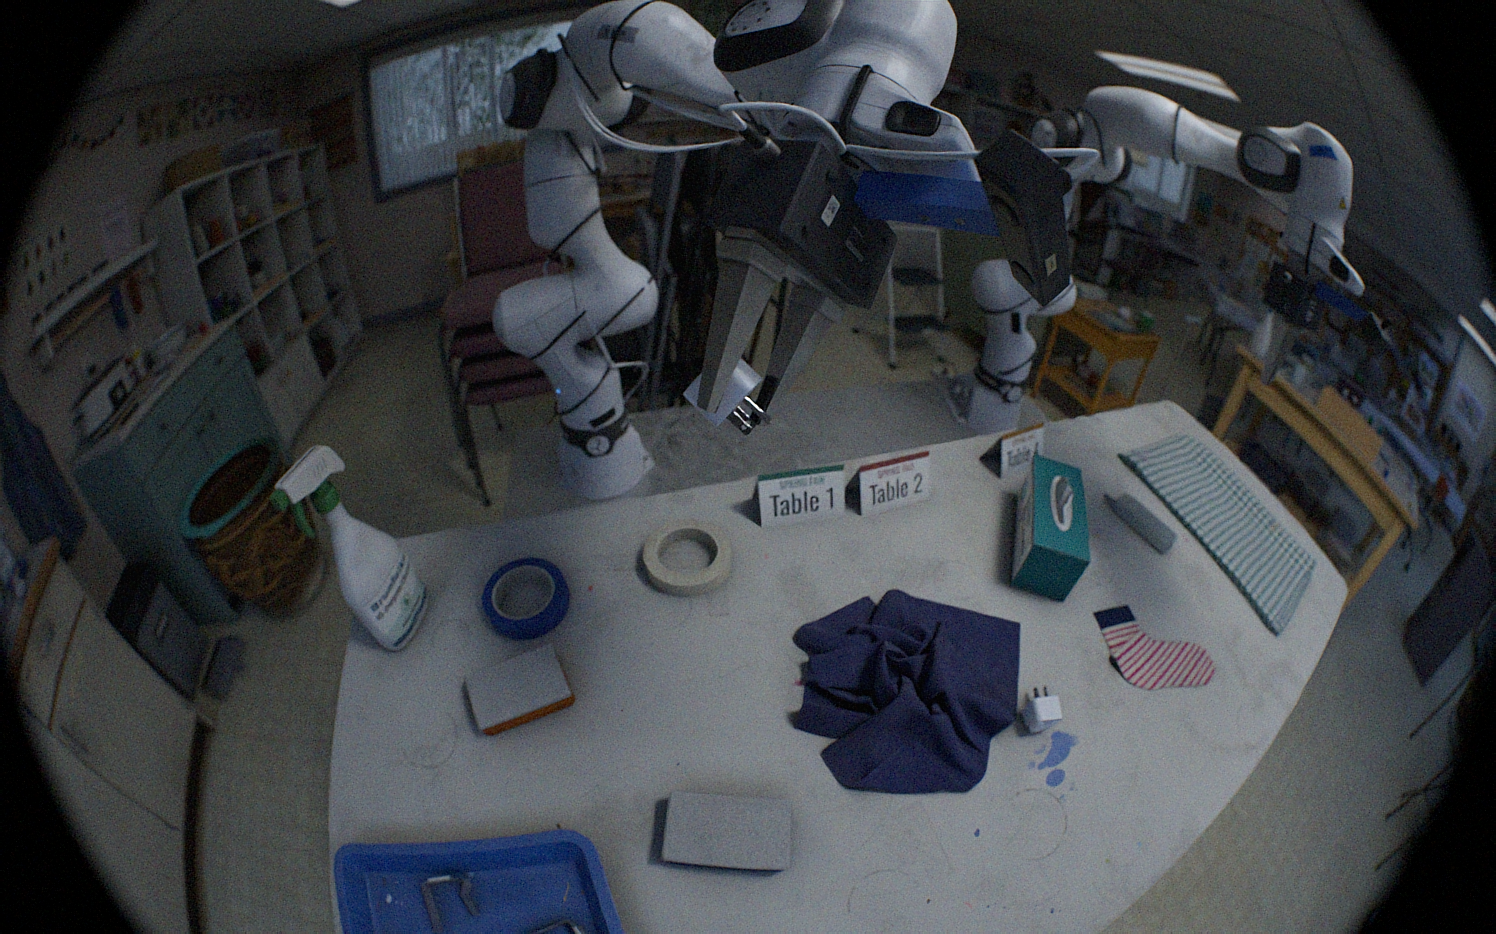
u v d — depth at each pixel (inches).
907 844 14.33
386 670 18.58
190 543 36.92
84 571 19.45
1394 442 86.12
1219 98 67.62
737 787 16.42
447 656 19.76
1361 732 24.33
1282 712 14.30
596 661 20.48
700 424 41.56
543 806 15.11
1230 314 92.90
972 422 41.78
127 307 30.23
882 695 17.83
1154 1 37.88
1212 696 16.71
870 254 11.61
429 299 128.14
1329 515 51.01
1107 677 18.97
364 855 10.80
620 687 19.58
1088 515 27.80
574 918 11.63
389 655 19.24
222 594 42.22
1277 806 25.10
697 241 56.22
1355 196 50.27
